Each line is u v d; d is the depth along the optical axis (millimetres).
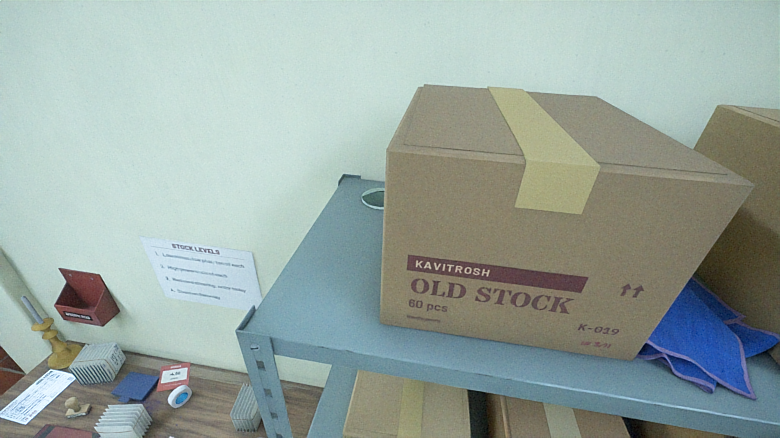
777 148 347
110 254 873
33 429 900
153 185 728
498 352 317
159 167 700
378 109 563
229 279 845
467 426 530
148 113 638
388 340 323
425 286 300
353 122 582
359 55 524
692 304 346
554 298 287
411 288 305
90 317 935
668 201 228
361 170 628
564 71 491
